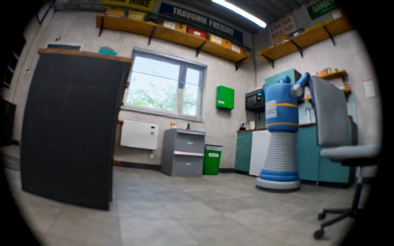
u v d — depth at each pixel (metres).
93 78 0.887
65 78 0.810
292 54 3.117
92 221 0.660
